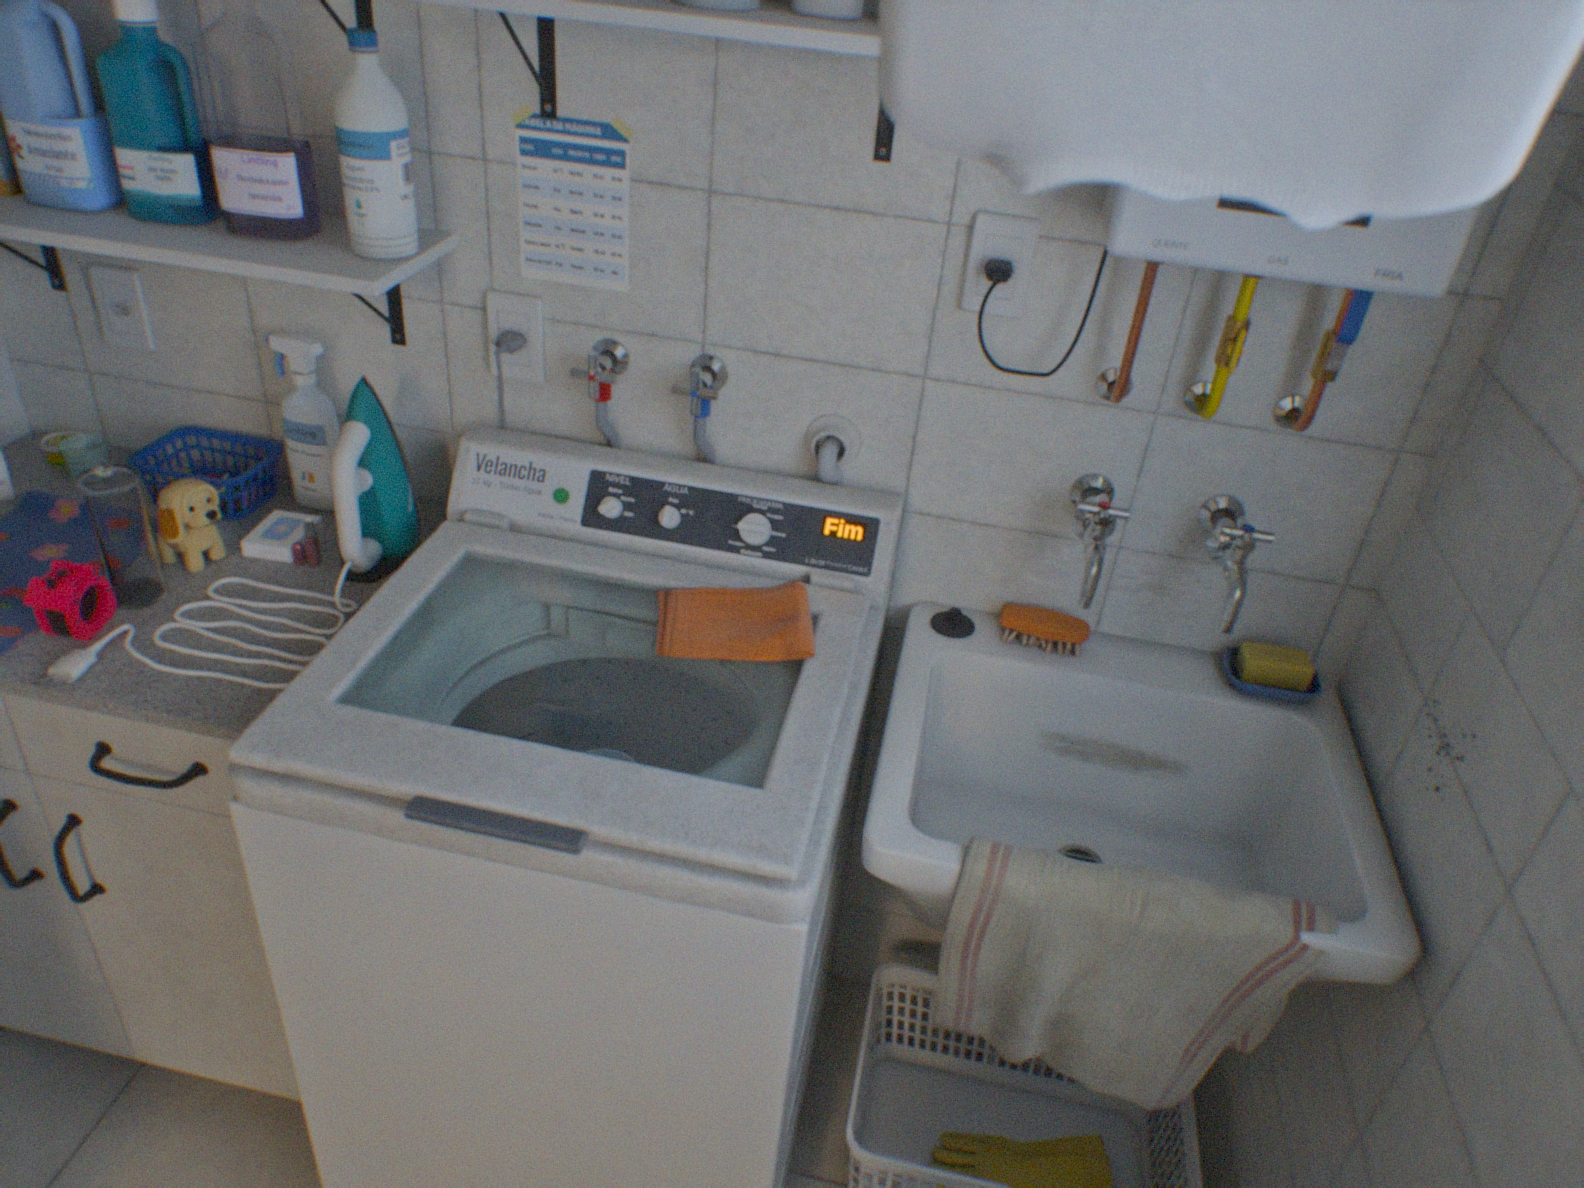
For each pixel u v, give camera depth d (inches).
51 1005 68.47
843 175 55.01
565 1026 50.44
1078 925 48.66
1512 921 42.13
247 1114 72.52
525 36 54.61
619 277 59.92
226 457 71.28
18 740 56.08
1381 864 51.31
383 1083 55.82
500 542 59.82
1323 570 60.62
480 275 61.48
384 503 61.45
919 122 22.76
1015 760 65.37
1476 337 53.11
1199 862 64.87
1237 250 47.12
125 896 61.10
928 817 65.96
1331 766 57.06
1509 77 20.00
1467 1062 43.45
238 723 51.71
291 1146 71.04
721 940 45.41
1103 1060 51.70
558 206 58.58
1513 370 49.83
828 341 59.50
